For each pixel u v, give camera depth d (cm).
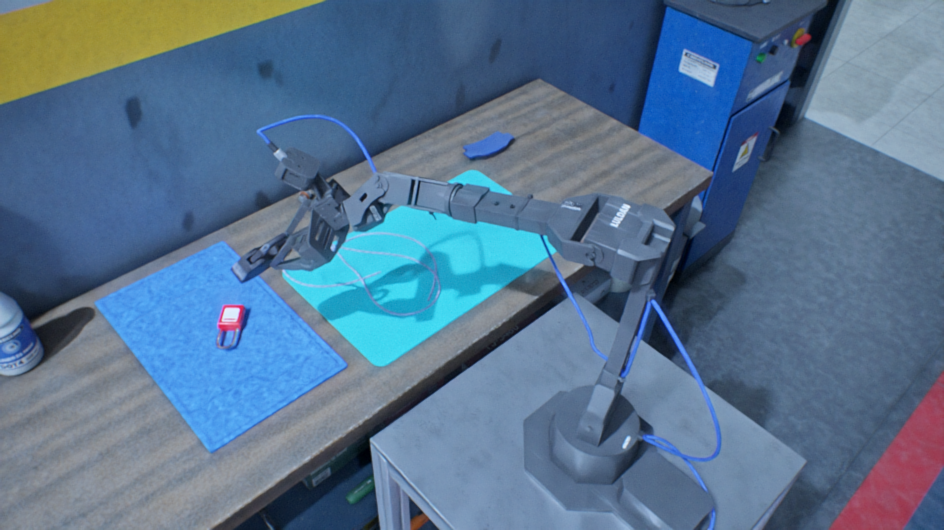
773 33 195.7
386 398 112.8
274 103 134.5
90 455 103.5
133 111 116.0
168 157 124.9
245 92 128.8
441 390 117.5
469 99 173.8
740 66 201.2
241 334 120.3
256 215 143.0
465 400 116.3
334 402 111.9
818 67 322.3
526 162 159.9
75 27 103.2
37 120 106.3
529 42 178.4
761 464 110.1
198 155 128.9
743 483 107.6
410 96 159.0
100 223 122.5
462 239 140.0
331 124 147.1
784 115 337.4
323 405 111.4
